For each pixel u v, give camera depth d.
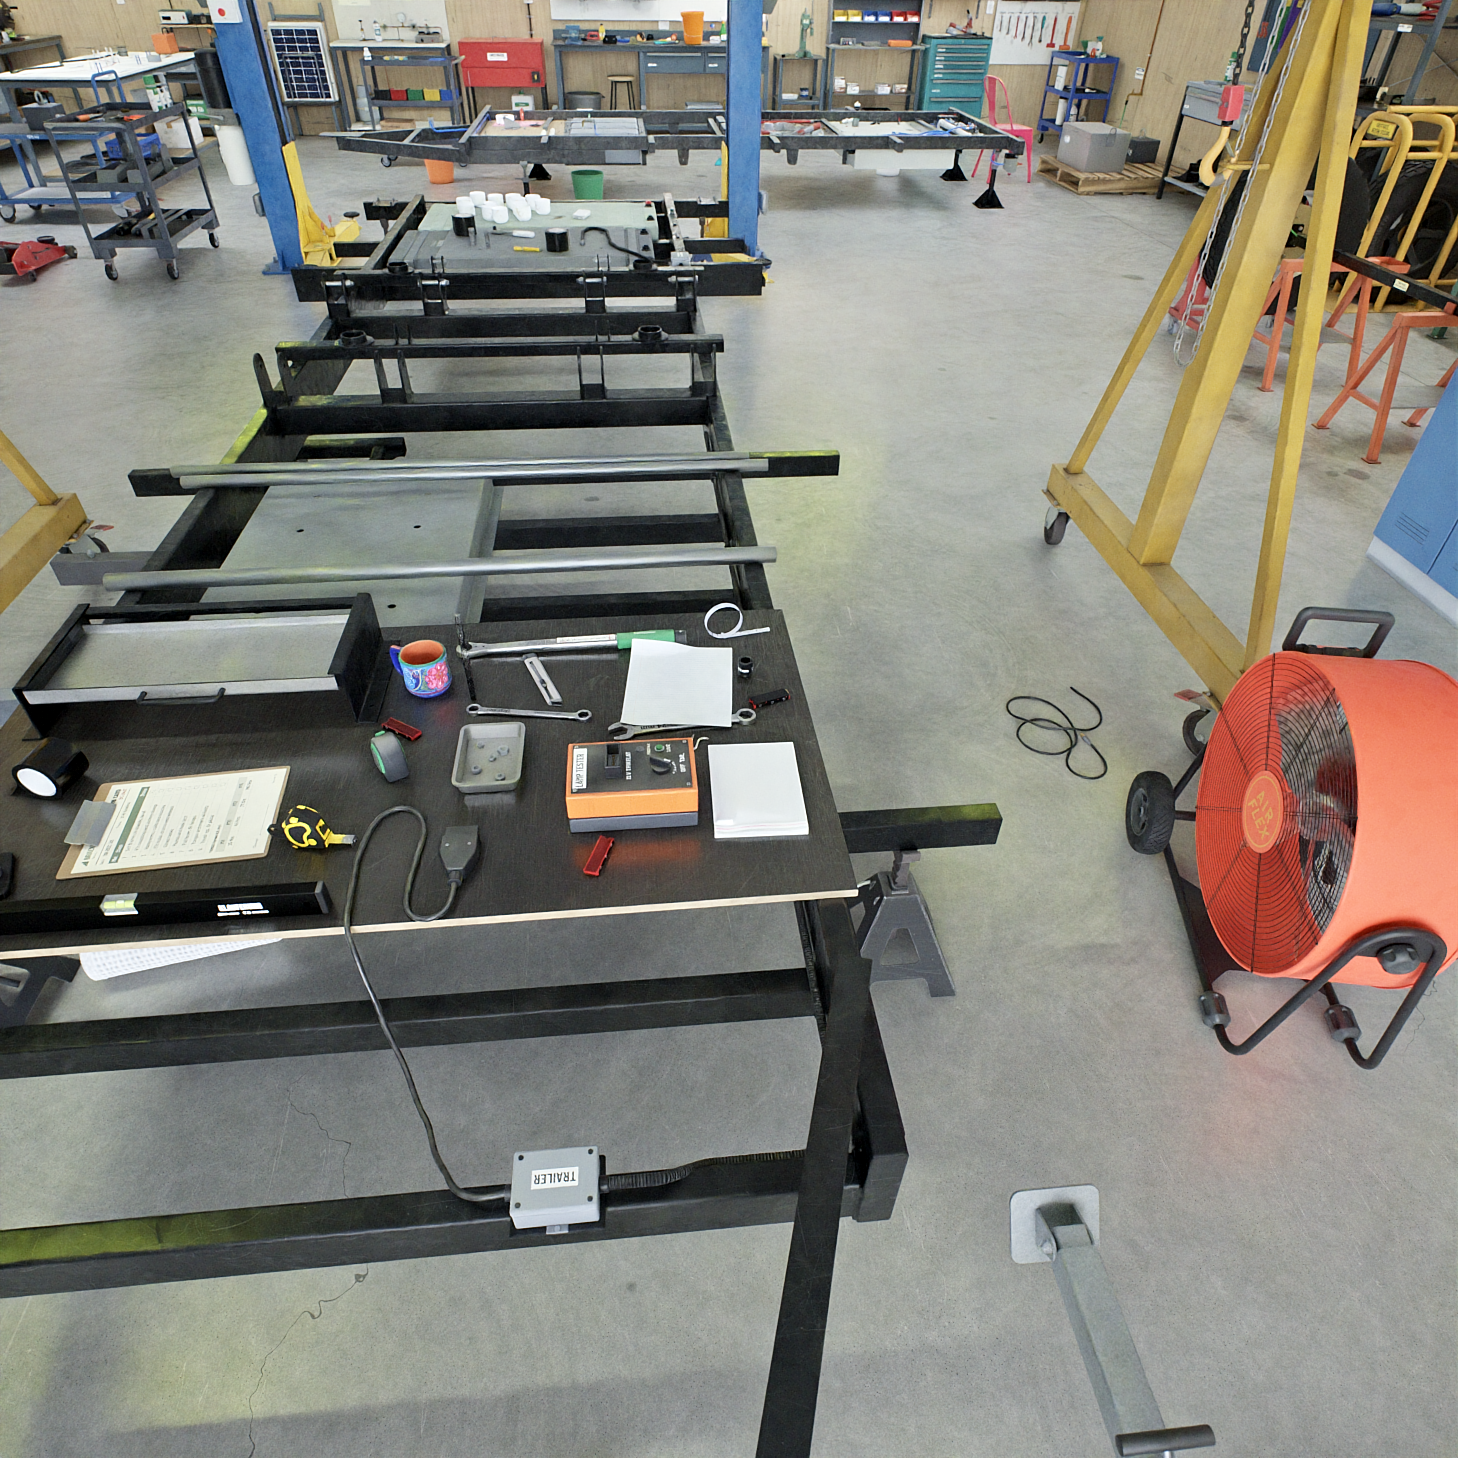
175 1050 1.474
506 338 3.455
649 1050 1.933
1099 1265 1.144
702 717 1.836
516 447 4.237
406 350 3.396
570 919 2.190
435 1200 1.253
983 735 2.724
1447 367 5.231
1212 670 2.534
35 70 7.608
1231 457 4.255
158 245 6.091
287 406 3.068
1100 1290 1.123
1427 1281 1.615
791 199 8.492
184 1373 1.488
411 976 2.064
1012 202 8.518
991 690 2.890
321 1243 1.228
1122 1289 1.599
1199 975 2.053
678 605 2.448
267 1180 1.721
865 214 8.052
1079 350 5.372
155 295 5.961
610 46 10.109
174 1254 1.207
